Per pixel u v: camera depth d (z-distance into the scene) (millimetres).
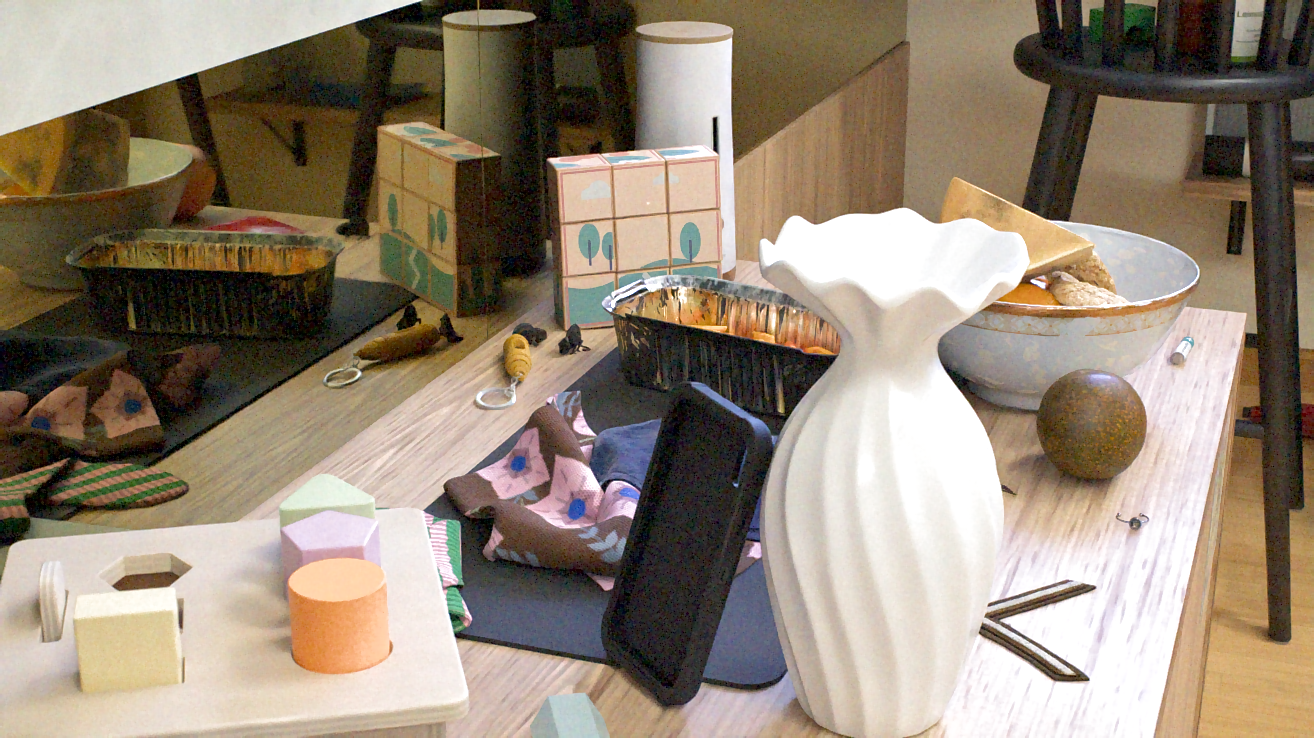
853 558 883
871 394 884
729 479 954
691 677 955
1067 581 1102
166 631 679
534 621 1053
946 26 2819
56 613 727
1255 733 1967
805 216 2383
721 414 948
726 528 936
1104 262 1461
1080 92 2144
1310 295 2758
